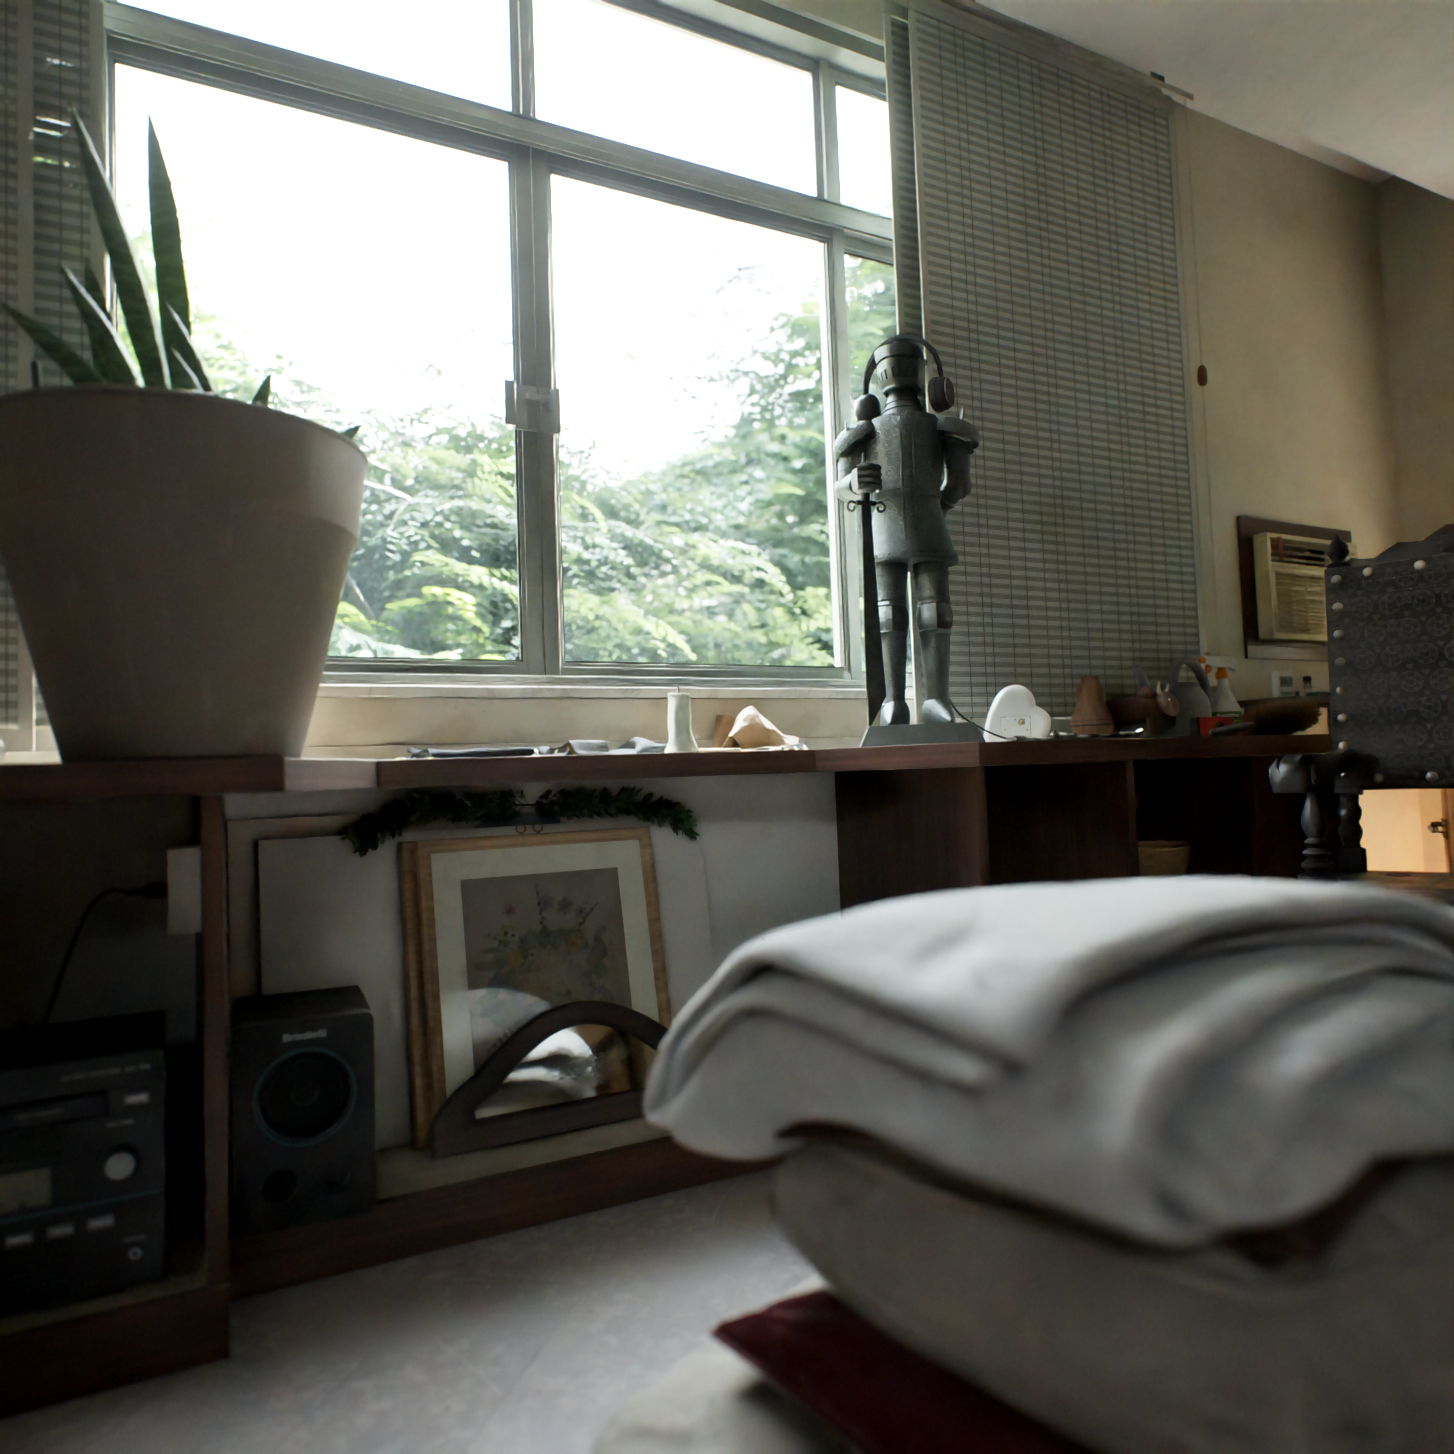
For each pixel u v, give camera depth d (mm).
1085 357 2714
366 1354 1316
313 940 1809
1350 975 731
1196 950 733
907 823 2187
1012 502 2558
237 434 1286
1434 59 2697
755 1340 861
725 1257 1545
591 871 2029
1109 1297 622
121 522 1245
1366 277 3623
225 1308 1319
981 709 2467
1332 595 2237
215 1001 1353
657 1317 1380
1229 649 3141
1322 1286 583
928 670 2199
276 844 1810
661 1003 2017
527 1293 1458
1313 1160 553
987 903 780
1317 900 769
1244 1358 560
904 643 2203
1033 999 615
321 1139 1502
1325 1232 562
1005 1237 696
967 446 2207
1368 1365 559
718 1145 888
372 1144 1531
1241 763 2384
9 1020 1646
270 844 1805
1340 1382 548
